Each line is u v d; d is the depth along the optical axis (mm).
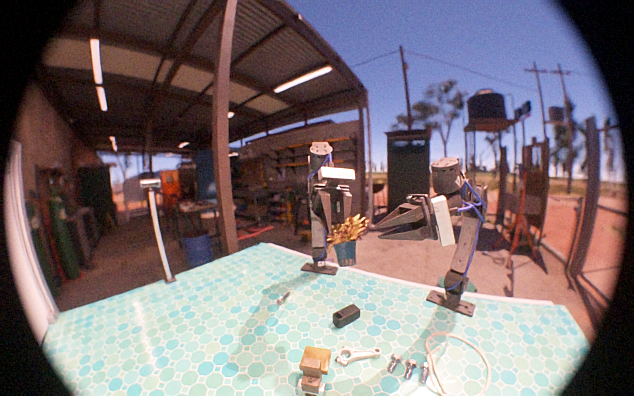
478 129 3580
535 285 1130
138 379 234
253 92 3254
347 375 342
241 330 493
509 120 2498
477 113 3041
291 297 679
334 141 3544
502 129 3162
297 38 1825
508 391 170
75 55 875
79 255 1540
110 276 1603
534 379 155
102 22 734
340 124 3448
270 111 4334
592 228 749
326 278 813
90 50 964
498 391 184
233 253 1151
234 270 884
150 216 5116
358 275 820
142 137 4461
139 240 3049
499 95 2613
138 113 2961
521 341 273
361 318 545
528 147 2137
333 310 596
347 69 2526
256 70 2501
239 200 8925
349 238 369
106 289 1334
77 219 1550
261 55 2134
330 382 326
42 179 1079
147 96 2584
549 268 1264
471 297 534
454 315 473
